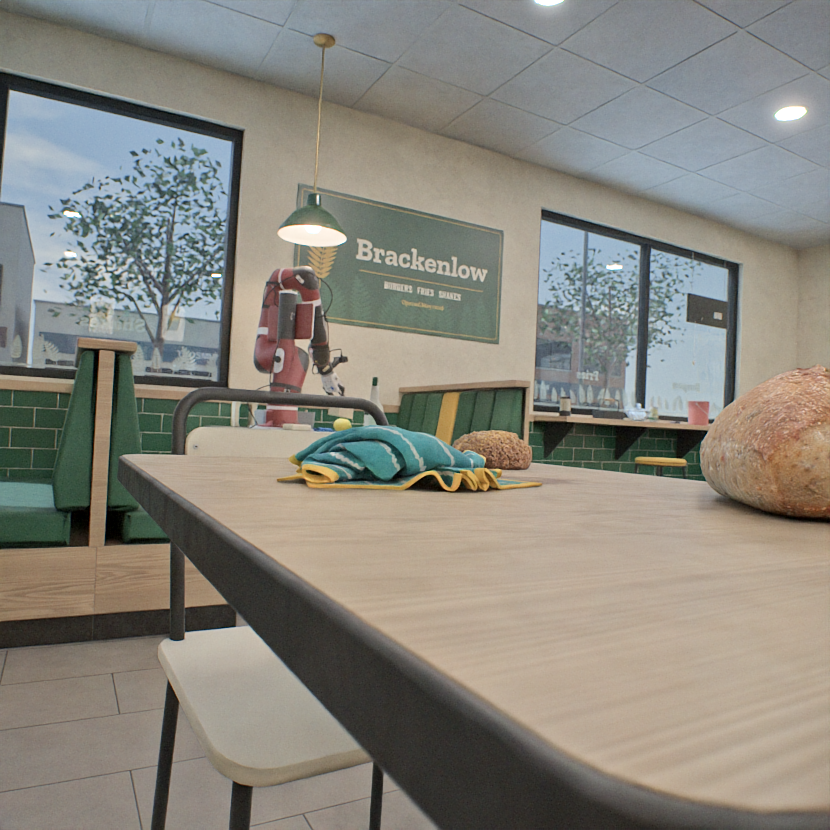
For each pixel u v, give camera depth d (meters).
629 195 5.069
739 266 5.823
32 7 2.989
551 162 4.551
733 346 5.798
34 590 2.073
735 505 0.471
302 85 3.656
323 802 1.319
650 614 0.169
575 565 0.229
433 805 0.116
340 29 3.105
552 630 0.151
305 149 3.766
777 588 0.204
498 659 0.130
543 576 0.209
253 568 0.222
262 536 0.256
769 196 4.923
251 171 3.613
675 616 0.168
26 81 3.107
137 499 0.523
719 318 5.562
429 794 0.117
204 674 0.824
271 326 2.927
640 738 0.098
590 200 4.865
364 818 1.271
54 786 1.308
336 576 0.195
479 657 0.131
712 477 0.483
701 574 0.222
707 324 5.484
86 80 3.195
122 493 2.207
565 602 0.177
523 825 0.094
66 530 2.122
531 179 4.587
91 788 1.312
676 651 0.140
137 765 1.415
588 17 2.913
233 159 3.612
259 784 0.623
